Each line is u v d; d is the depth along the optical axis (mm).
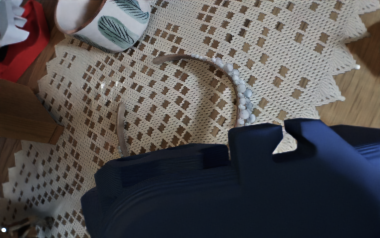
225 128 266
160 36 321
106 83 344
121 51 333
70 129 360
